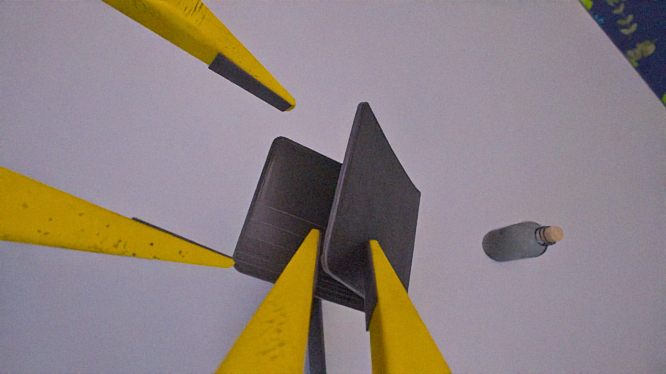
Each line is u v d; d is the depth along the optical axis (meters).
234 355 0.101
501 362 0.417
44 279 0.359
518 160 0.492
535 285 0.450
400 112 0.479
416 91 0.492
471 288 0.434
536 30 0.561
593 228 0.486
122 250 0.141
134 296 0.369
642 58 0.560
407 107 0.483
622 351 0.447
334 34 0.493
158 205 0.396
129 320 0.363
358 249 0.177
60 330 0.350
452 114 0.493
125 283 0.371
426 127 0.480
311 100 0.461
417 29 0.520
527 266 0.454
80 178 0.389
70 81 0.414
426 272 0.429
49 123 0.398
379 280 0.150
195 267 0.386
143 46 0.441
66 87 0.411
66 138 0.397
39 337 0.345
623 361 0.444
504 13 0.558
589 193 0.499
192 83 0.439
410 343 0.118
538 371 0.422
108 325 0.358
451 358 0.409
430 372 0.109
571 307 0.450
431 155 0.471
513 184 0.481
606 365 0.439
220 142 0.426
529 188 0.484
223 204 0.409
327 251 0.150
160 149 0.412
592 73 0.558
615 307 0.461
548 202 0.484
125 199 0.392
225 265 0.166
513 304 0.438
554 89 0.536
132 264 0.376
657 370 0.449
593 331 0.447
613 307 0.461
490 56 0.531
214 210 0.405
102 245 0.136
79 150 0.396
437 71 0.507
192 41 0.175
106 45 0.433
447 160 0.473
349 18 0.504
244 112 0.441
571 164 0.506
